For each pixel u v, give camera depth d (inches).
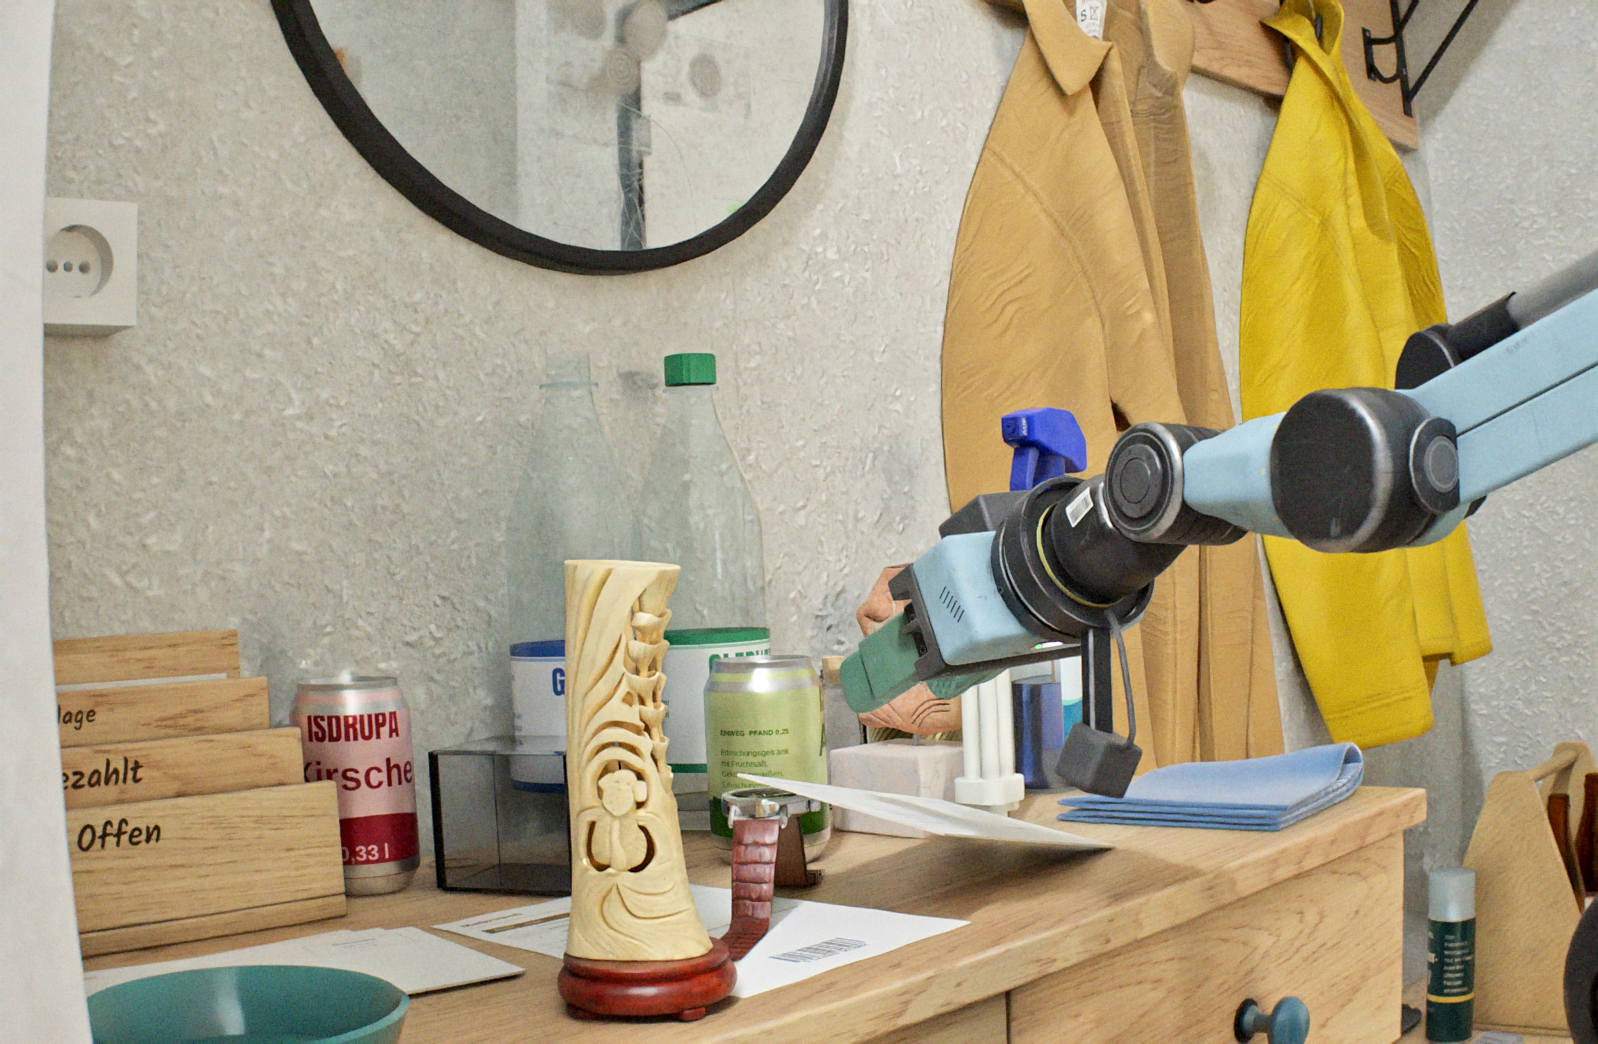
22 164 9.80
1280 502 22.12
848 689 31.42
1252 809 36.64
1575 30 75.11
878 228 50.92
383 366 38.44
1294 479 21.87
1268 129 69.13
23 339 9.79
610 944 24.31
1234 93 67.24
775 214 47.82
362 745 33.43
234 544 35.46
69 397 32.78
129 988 21.56
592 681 24.40
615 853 24.30
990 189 54.36
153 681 32.90
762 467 46.96
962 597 27.22
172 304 34.60
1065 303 53.87
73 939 9.77
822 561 48.45
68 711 30.23
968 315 53.46
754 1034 23.45
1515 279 78.31
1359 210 67.13
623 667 24.33
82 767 29.09
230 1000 22.49
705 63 45.36
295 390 36.74
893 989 25.57
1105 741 25.92
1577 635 76.32
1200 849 34.71
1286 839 34.98
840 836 39.18
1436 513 20.96
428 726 38.80
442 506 39.44
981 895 31.72
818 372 48.74
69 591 32.59
